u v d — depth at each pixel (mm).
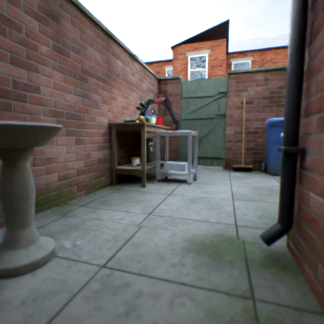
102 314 650
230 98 3707
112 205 1725
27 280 806
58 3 1643
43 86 1537
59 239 1137
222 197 1974
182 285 779
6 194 847
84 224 1338
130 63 2890
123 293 738
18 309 669
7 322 622
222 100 3753
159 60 12332
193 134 2551
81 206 1701
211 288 765
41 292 743
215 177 3015
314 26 813
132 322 622
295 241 948
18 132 760
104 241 1114
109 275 836
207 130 3867
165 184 2539
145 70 3420
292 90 866
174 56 8835
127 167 2479
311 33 847
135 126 2331
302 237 867
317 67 778
